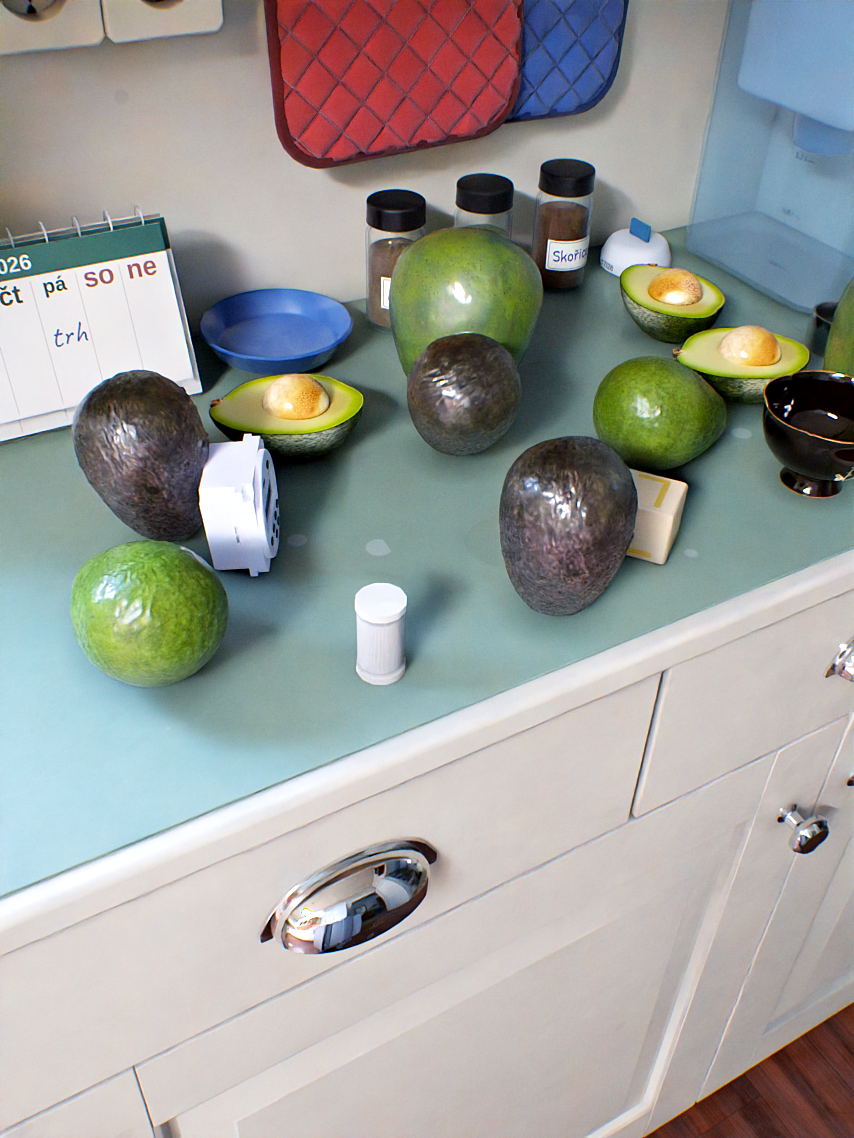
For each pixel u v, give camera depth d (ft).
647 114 2.944
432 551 2.006
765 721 2.310
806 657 2.234
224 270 2.579
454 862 1.988
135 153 2.319
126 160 2.318
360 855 1.803
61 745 1.624
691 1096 3.716
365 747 1.638
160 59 2.237
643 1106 3.547
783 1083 4.143
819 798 2.729
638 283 2.664
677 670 1.997
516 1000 2.502
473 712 1.705
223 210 2.492
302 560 1.977
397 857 1.832
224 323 2.588
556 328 2.711
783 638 2.135
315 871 1.776
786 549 2.037
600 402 2.099
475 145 2.729
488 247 2.192
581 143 2.889
